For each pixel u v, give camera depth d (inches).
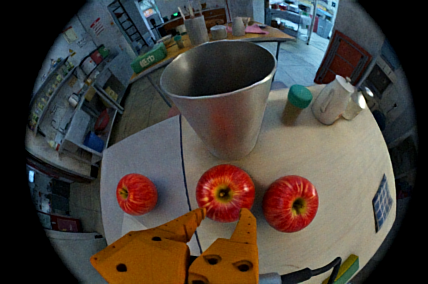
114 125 57.36
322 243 4.26
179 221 2.67
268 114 8.77
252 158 7.67
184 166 8.20
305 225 3.43
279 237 5.36
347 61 20.97
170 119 10.01
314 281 2.65
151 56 15.82
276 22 67.52
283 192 4.22
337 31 15.48
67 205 35.47
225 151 6.05
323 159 6.65
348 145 6.45
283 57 56.57
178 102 3.05
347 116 6.91
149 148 9.33
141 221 6.85
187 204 7.08
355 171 5.49
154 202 6.33
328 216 5.00
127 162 9.23
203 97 2.44
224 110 2.97
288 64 52.87
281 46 64.17
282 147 7.59
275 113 8.71
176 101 3.06
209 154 8.25
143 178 6.29
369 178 4.65
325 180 6.07
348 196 5.00
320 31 77.67
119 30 36.42
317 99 7.18
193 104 2.82
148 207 5.70
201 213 3.64
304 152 7.15
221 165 5.43
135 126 51.29
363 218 3.52
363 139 6.11
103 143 42.66
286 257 4.60
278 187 4.57
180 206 7.08
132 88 71.40
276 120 8.46
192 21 12.33
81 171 32.82
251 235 2.00
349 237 3.45
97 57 35.07
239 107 2.98
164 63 17.33
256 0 34.51
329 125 7.49
